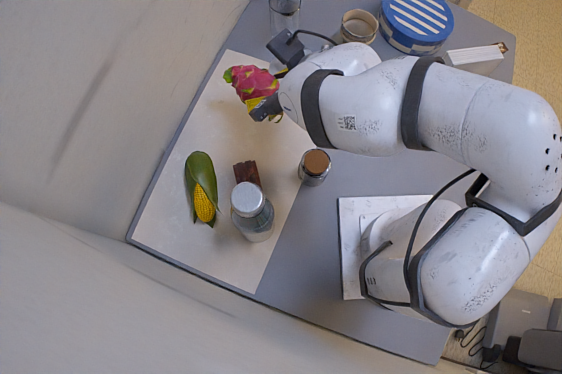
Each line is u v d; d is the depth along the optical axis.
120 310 0.210
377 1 0.900
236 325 0.356
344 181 0.800
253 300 0.792
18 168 0.395
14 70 0.327
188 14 0.648
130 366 0.131
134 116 0.631
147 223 0.786
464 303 0.276
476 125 0.264
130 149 0.666
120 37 0.489
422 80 0.306
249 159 0.812
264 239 0.744
